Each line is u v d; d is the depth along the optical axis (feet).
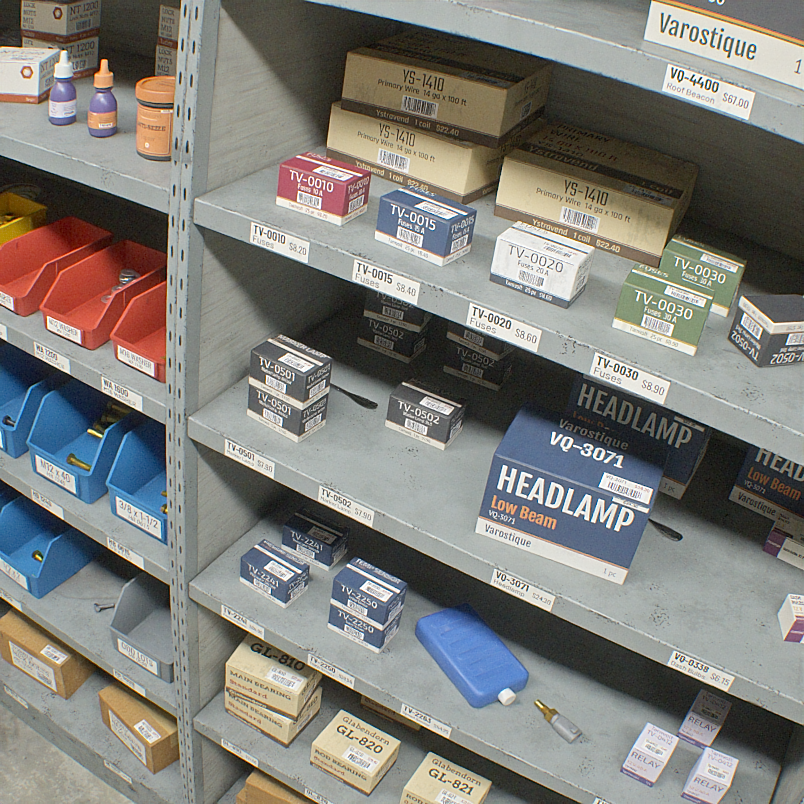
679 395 2.812
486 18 2.564
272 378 3.854
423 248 3.199
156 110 3.551
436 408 3.972
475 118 3.499
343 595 4.271
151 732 6.000
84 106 4.190
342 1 2.757
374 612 4.214
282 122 3.758
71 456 5.062
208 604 4.535
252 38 3.342
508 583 3.496
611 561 3.445
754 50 2.411
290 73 3.655
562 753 3.981
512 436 3.511
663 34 2.500
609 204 3.401
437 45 3.852
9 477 5.006
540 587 3.433
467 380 4.490
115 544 4.721
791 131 2.282
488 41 2.597
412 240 3.211
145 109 3.564
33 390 4.984
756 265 3.644
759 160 3.709
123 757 6.187
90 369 4.180
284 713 4.974
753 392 2.808
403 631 4.478
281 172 3.366
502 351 4.339
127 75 4.663
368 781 4.825
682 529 3.792
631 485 3.358
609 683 4.347
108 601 5.796
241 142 3.574
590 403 3.974
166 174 3.579
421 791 4.744
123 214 5.518
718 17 2.407
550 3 2.806
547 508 3.440
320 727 5.260
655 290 2.904
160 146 3.640
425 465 3.925
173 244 3.553
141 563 4.673
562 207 3.486
